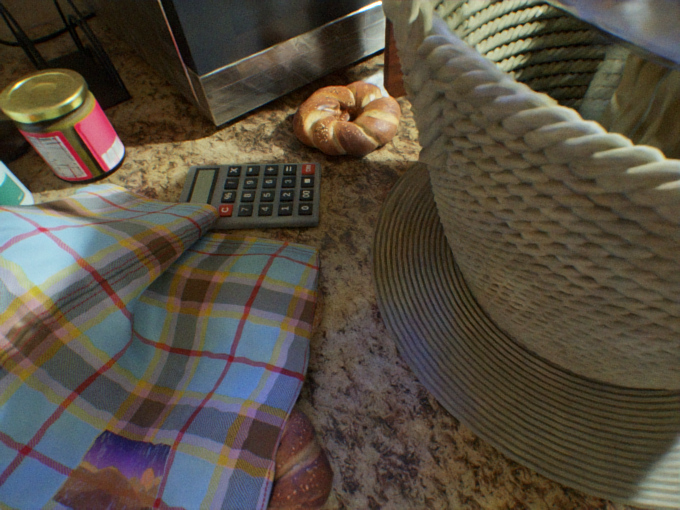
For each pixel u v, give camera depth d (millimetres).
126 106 514
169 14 379
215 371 295
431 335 324
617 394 294
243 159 452
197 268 337
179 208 371
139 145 470
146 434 277
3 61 584
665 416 286
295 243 382
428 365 310
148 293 325
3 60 585
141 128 488
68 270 263
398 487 268
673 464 268
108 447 271
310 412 296
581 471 267
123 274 283
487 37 328
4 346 240
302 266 344
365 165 441
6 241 248
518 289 225
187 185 415
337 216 401
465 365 310
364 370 313
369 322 335
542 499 262
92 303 270
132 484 255
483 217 187
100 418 276
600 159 109
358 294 351
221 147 464
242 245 377
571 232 150
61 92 380
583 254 148
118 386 288
